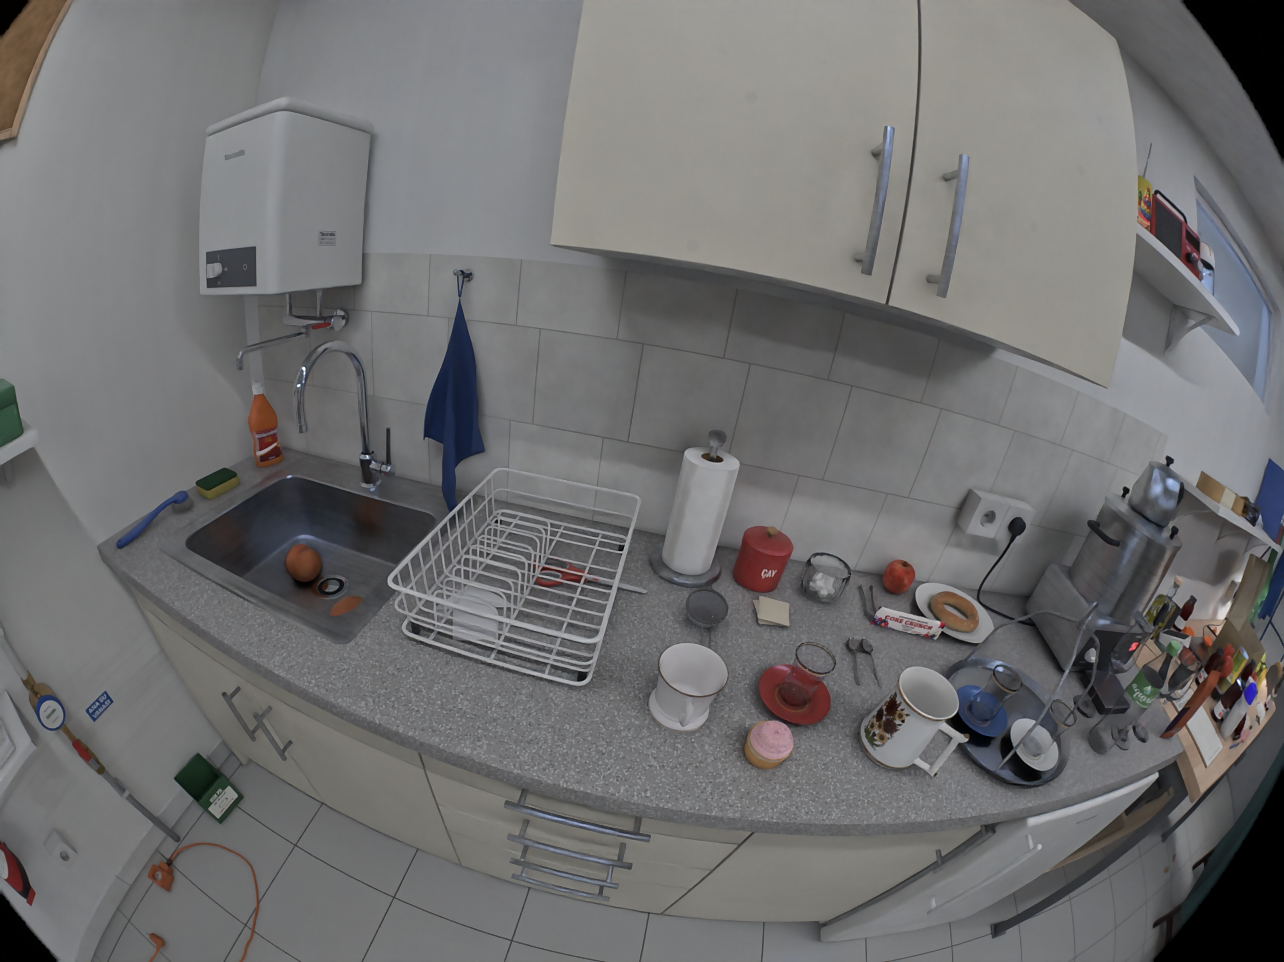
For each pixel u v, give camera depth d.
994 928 0.571
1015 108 0.302
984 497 0.756
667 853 0.575
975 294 0.416
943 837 0.473
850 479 0.844
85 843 0.328
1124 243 0.314
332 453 1.077
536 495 0.999
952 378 0.722
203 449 0.928
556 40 0.620
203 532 0.738
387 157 0.761
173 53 0.418
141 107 0.430
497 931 0.765
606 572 0.836
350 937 0.638
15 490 0.391
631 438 0.903
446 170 0.757
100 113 0.334
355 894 0.761
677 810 0.433
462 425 0.946
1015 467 0.751
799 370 0.785
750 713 0.570
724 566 0.895
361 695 0.510
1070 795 0.350
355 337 0.931
